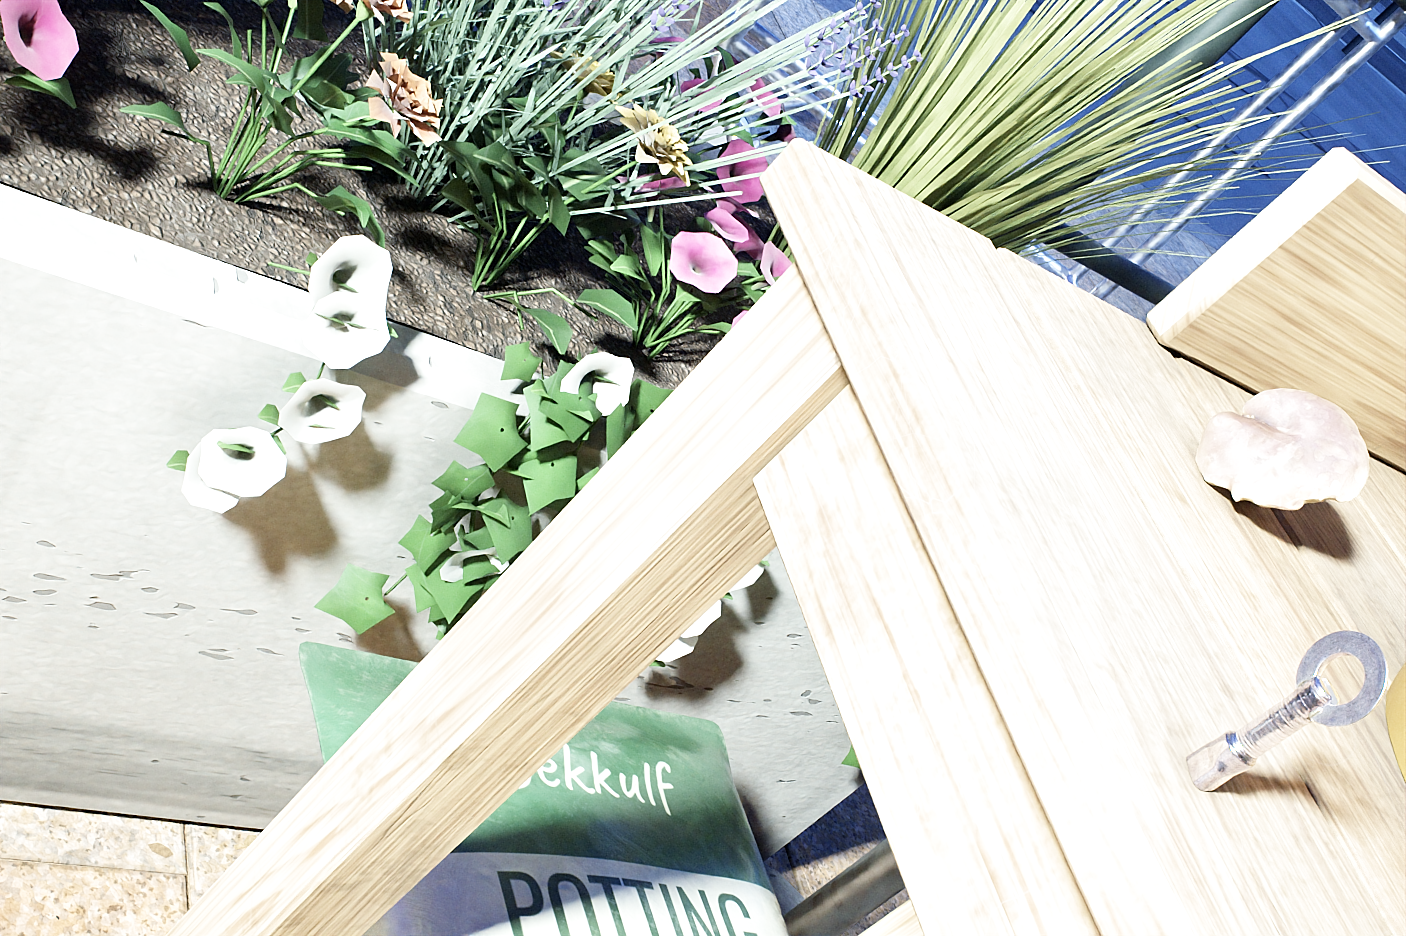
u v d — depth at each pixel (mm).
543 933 826
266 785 1131
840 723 1293
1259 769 419
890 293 474
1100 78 1044
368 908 698
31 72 744
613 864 892
